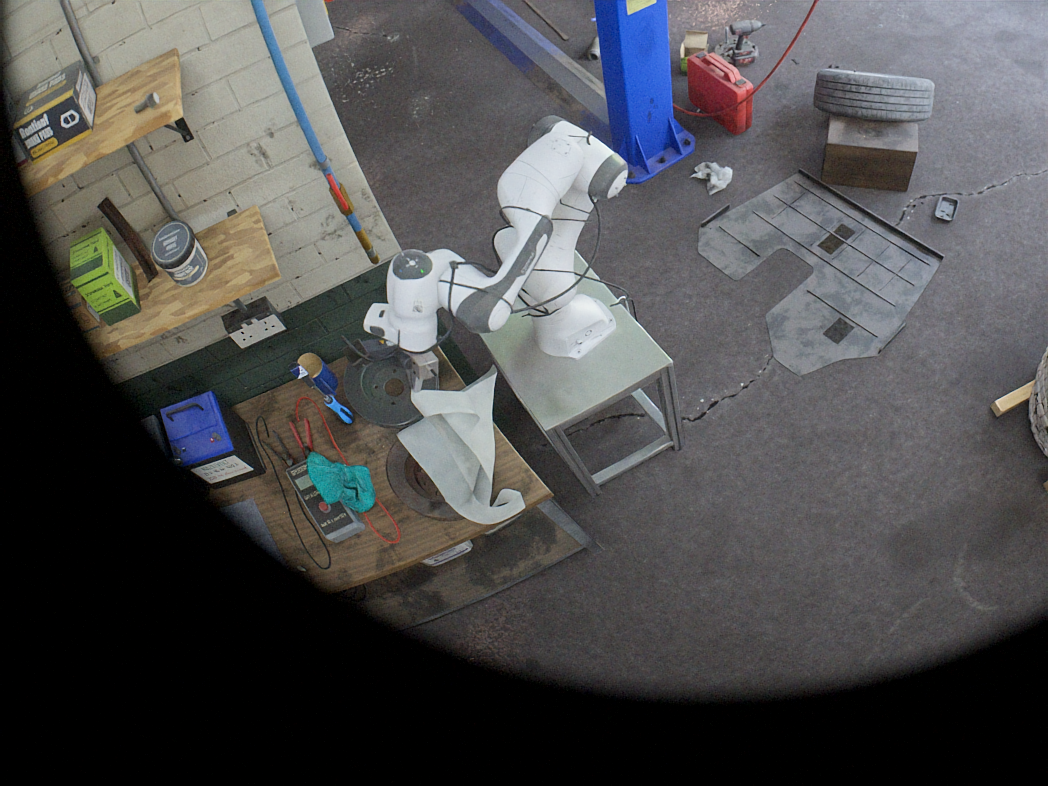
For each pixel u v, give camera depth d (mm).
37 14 578
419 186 2972
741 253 2674
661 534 1554
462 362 1596
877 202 2905
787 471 1775
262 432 993
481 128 3374
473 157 3176
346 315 1258
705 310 2423
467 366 1616
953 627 1089
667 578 1393
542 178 1120
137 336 637
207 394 898
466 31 4198
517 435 1874
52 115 523
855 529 1536
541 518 1437
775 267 2608
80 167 541
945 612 1157
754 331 2328
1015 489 1558
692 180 3071
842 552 1458
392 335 894
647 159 3165
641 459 1717
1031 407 1798
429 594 1089
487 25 4216
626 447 1869
